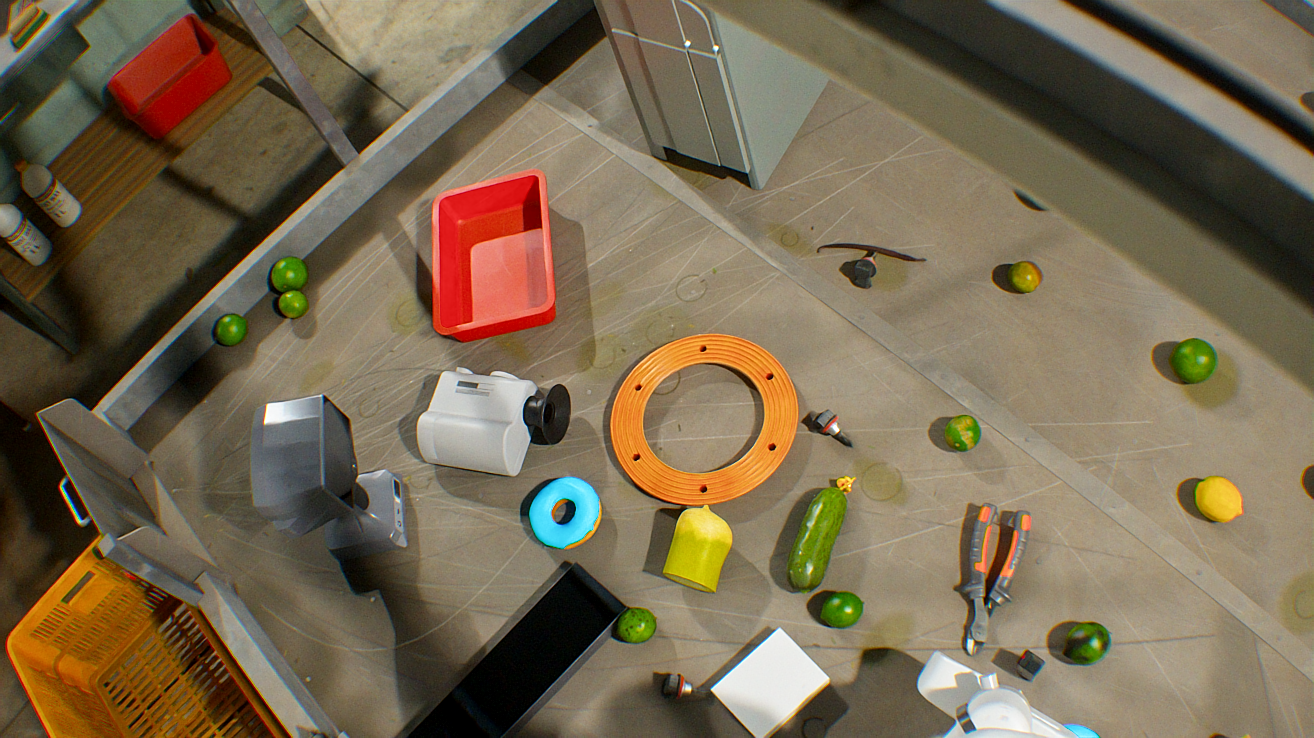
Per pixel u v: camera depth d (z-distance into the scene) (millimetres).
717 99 1507
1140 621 1263
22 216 2570
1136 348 1432
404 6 3181
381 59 3087
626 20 1461
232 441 1691
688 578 1359
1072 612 1291
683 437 1523
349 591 1523
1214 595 1251
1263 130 275
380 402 1661
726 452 1499
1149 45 297
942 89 351
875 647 1330
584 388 1594
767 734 1286
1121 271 1490
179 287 2854
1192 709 1193
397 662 1457
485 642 1445
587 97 1859
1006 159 352
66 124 2863
